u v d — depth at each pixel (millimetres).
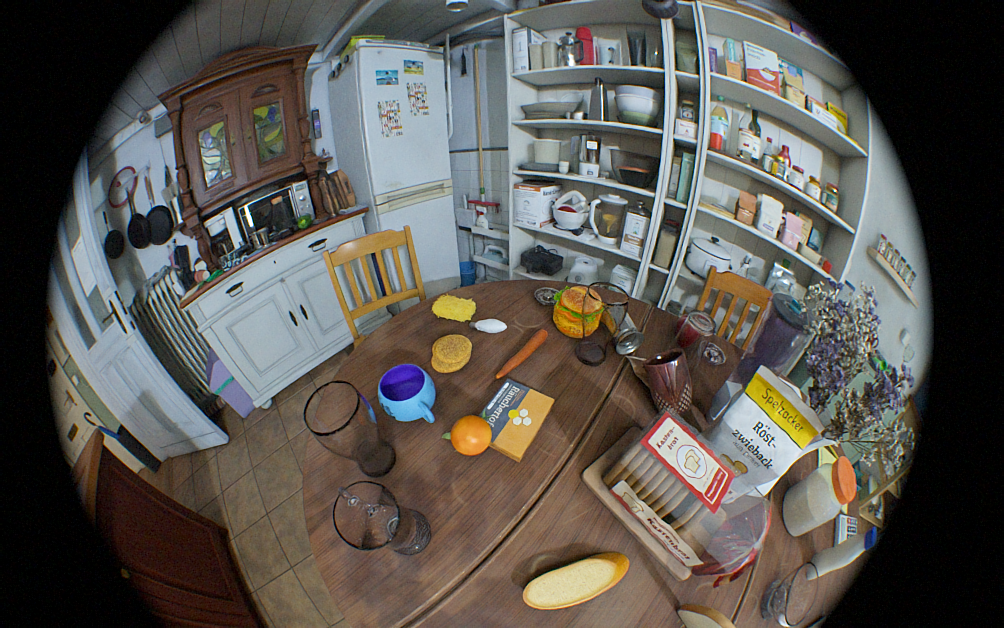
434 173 1464
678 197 776
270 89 605
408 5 546
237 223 953
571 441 394
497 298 744
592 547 252
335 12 403
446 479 352
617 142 970
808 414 128
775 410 175
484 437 338
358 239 939
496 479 351
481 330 623
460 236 2203
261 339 1106
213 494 674
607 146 1019
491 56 1029
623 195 1121
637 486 245
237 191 805
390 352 580
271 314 1118
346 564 225
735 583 118
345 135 1142
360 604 178
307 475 332
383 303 1121
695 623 88
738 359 492
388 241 1006
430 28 871
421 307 723
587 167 990
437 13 690
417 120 1170
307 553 635
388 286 1103
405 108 1071
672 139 634
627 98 655
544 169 1114
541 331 579
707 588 139
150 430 527
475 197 1845
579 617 170
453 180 1890
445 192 1606
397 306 1803
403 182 1337
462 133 1568
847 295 336
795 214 452
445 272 1948
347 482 334
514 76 864
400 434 415
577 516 294
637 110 674
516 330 628
